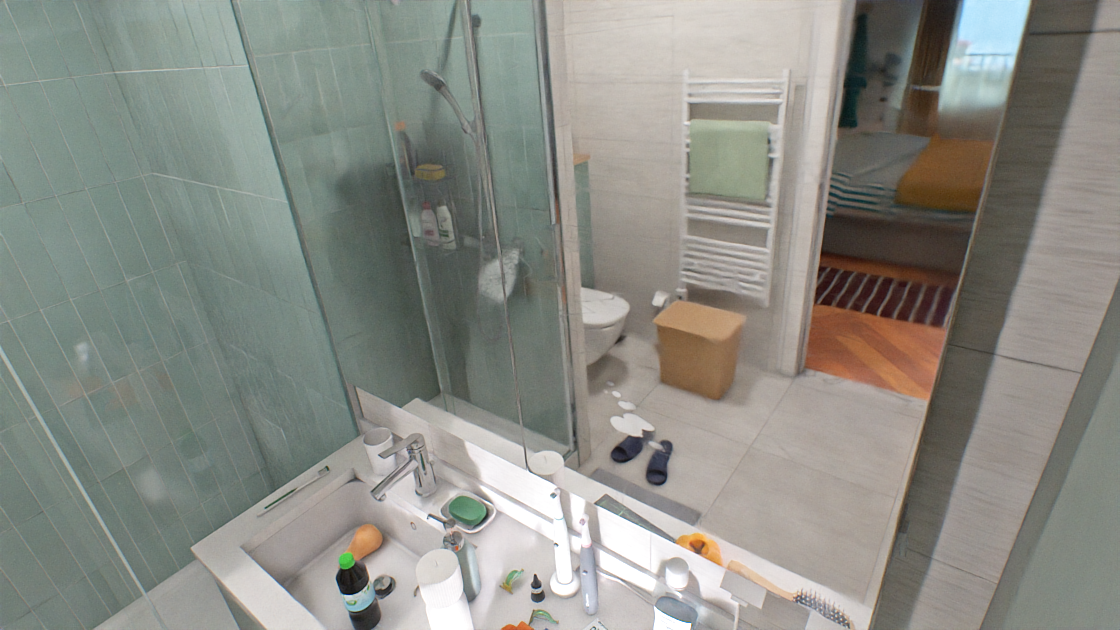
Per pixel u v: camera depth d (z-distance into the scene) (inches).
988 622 26.50
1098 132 18.76
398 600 51.75
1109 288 20.18
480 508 50.30
